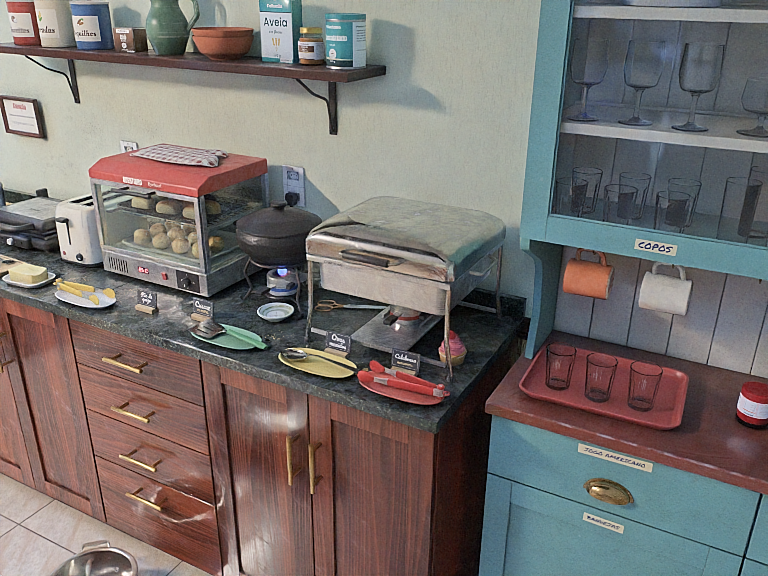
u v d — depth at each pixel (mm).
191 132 2260
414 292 1552
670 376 1624
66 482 2287
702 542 1410
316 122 2020
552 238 1422
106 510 2213
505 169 1797
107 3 2138
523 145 1753
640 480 1428
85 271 2142
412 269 1510
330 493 1684
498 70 1717
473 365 1640
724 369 1666
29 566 2209
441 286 1494
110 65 2326
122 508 2163
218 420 1790
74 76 2416
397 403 1488
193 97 2205
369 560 1714
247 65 1824
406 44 1807
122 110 2372
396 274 1540
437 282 1496
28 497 2502
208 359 1692
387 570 1695
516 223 1835
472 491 1812
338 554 1762
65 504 2470
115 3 2223
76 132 2520
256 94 2086
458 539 1785
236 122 2159
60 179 2654
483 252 1616
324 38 1913
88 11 2101
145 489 2064
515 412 1498
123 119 2385
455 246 1507
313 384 1555
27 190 2773
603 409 1499
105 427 2050
